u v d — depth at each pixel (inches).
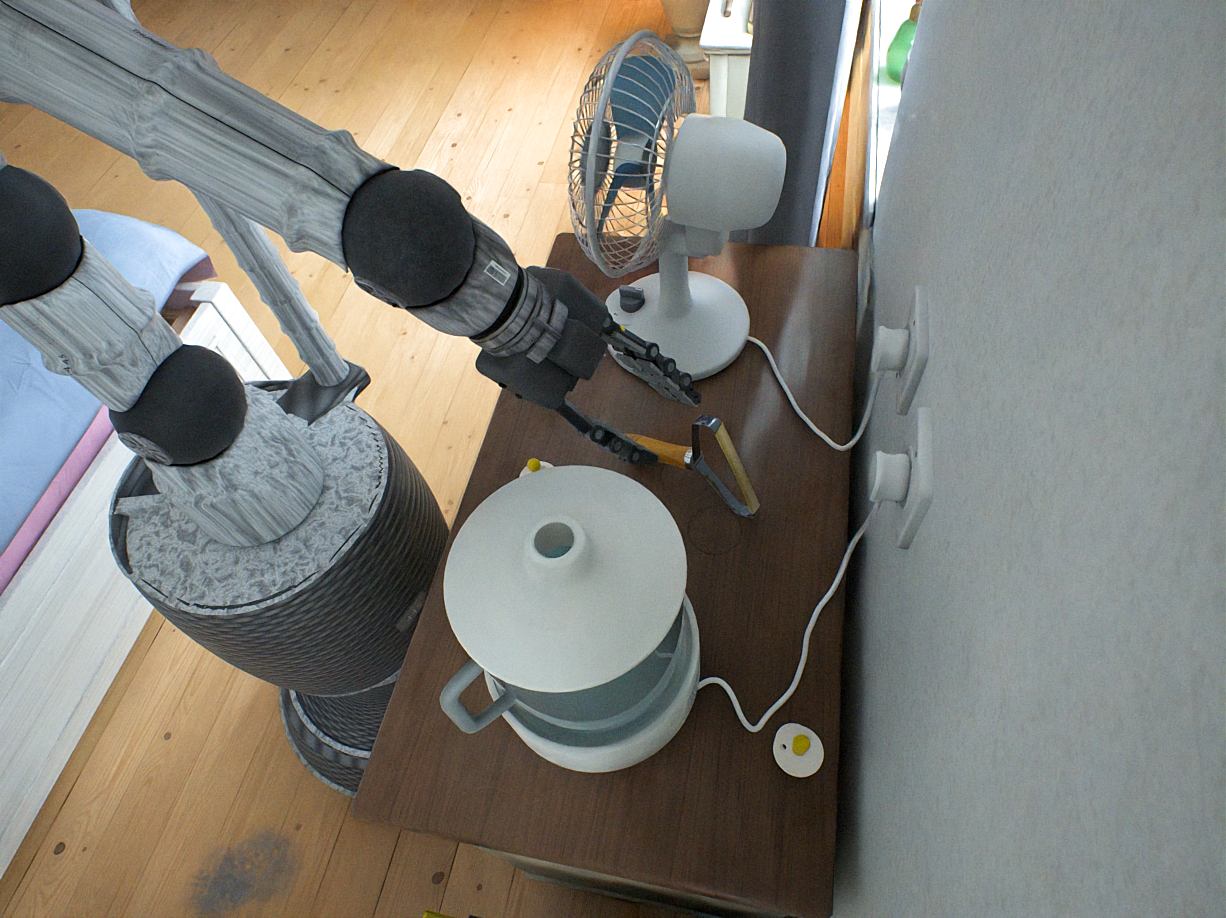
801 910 23.37
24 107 121.51
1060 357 12.51
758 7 35.11
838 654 27.63
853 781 27.53
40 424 55.88
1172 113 9.72
